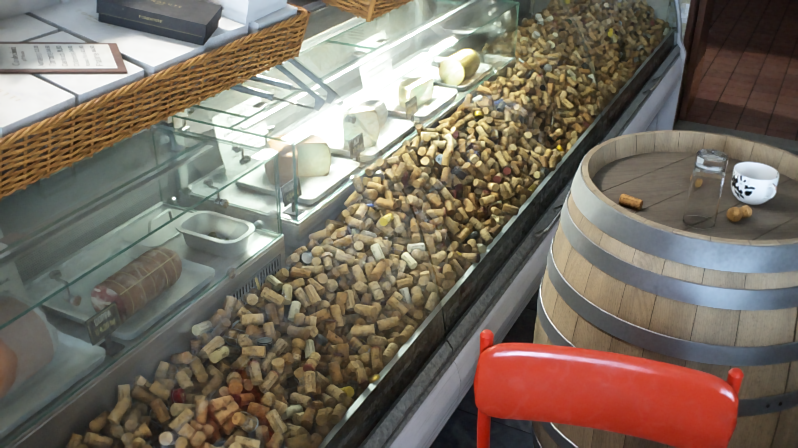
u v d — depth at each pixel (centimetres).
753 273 156.2
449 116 269.5
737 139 198.5
